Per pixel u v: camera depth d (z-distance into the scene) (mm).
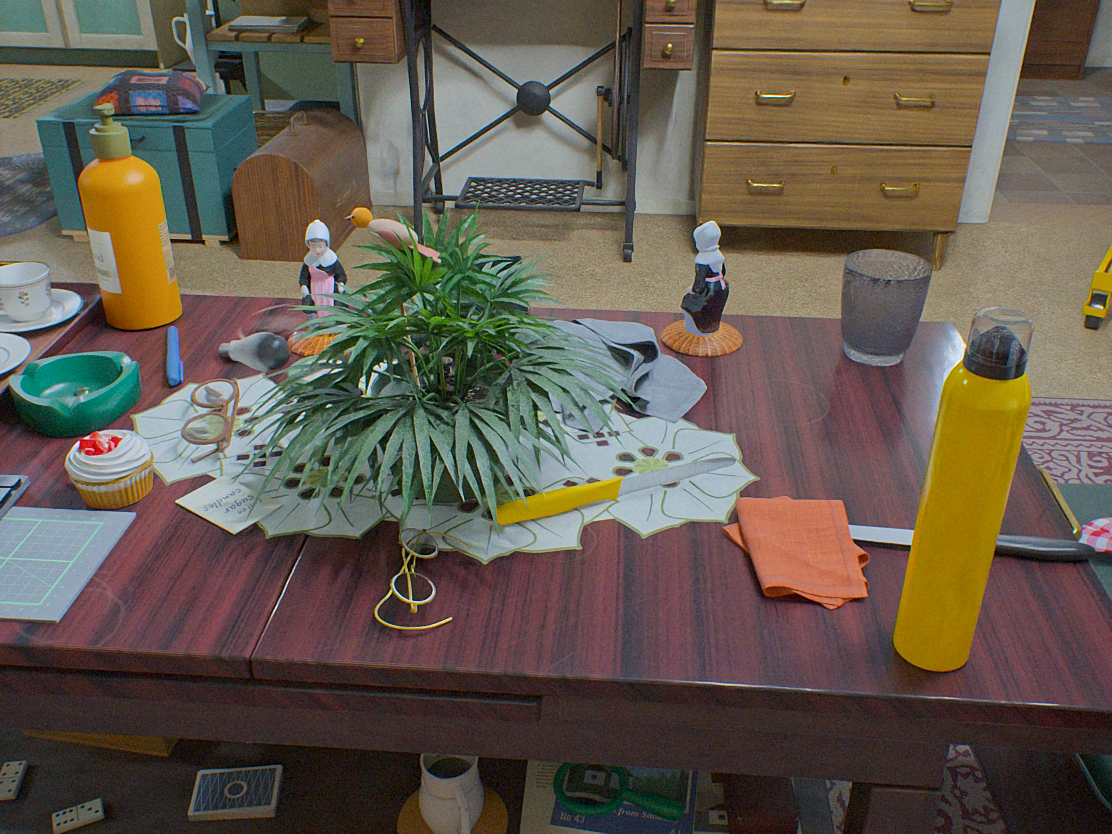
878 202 2819
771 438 994
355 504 897
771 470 947
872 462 959
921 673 728
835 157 2771
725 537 861
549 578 814
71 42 4977
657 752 804
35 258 2978
